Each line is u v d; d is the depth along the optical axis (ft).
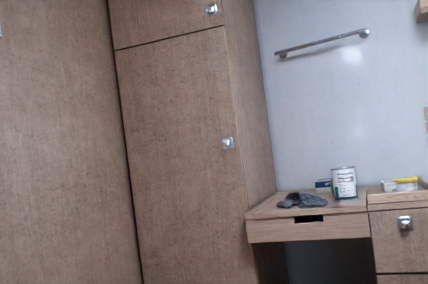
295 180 6.209
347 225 4.264
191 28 4.961
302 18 5.979
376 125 5.515
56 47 4.385
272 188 6.086
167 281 5.199
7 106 3.689
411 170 5.315
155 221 5.222
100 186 4.798
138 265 5.336
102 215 4.767
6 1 3.825
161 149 5.156
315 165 6.020
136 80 5.235
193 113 4.995
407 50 5.246
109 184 4.965
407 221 4.015
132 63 5.244
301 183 6.159
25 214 3.730
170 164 5.122
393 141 5.411
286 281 6.199
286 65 6.164
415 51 5.197
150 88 5.174
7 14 3.817
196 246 5.049
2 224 3.490
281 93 6.239
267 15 6.279
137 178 5.284
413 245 4.065
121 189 5.187
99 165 4.828
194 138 5.003
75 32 4.713
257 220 4.580
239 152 4.822
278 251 5.958
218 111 4.888
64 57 4.485
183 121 5.042
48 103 4.172
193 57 4.967
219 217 4.935
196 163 5.007
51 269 3.940
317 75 5.913
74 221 4.318
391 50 5.350
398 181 4.478
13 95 3.768
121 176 5.222
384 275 4.164
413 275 4.075
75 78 4.614
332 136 5.853
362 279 5.755
